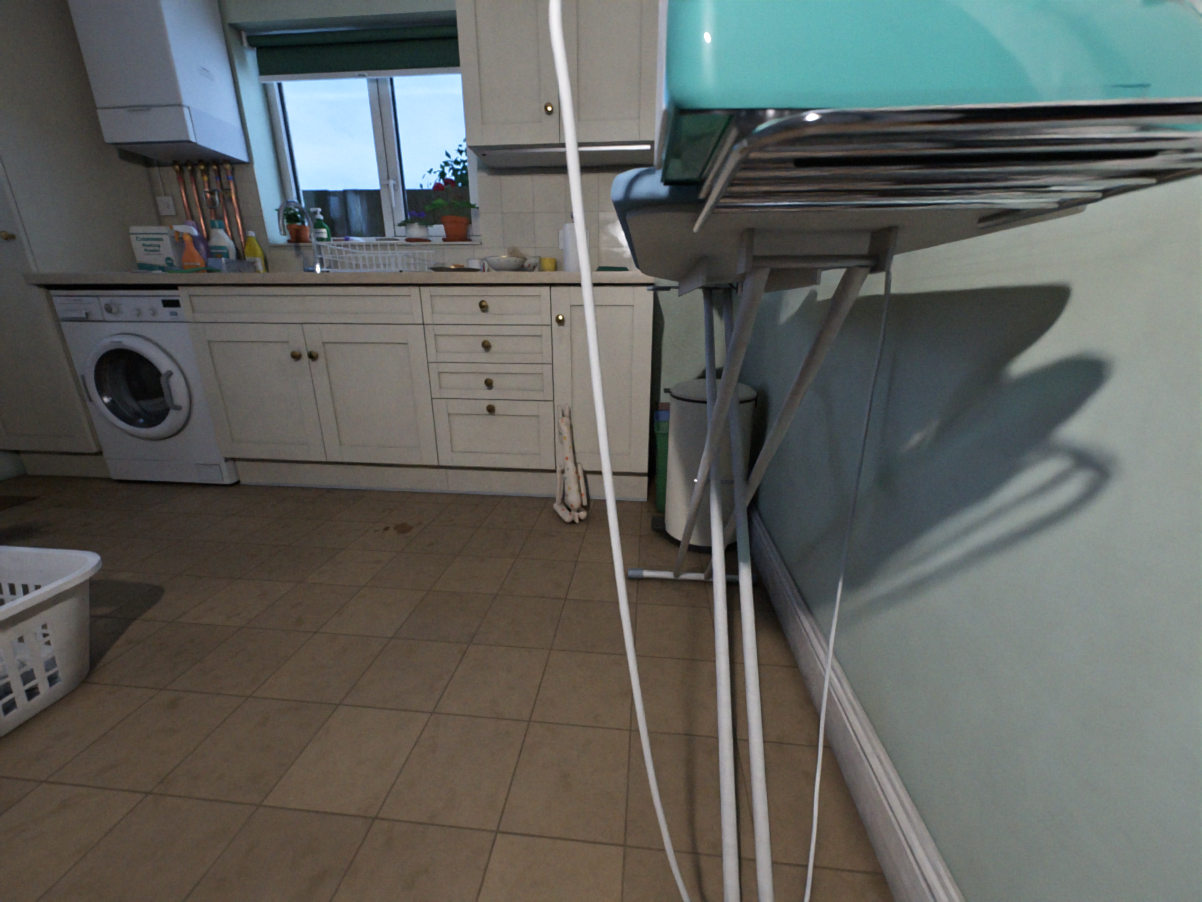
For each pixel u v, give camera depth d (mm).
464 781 785
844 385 884
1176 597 324
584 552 1528
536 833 708
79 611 957
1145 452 347
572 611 1229
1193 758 311
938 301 603
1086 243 399
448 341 1768
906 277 680
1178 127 203
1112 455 371
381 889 639
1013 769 459
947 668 562
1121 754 357
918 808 611
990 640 495
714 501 792
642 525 1722
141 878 650
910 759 633
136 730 878
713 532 771
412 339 1771
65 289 1943
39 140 1846
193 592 1305
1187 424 321
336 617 1201
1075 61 186
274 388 1894
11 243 1814
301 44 2099
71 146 1948
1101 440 381
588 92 1717
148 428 1977
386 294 1730
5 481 2132
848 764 778
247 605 1248
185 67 1875
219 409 1938
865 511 784
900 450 682
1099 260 387
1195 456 315
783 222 374
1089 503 389
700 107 183
